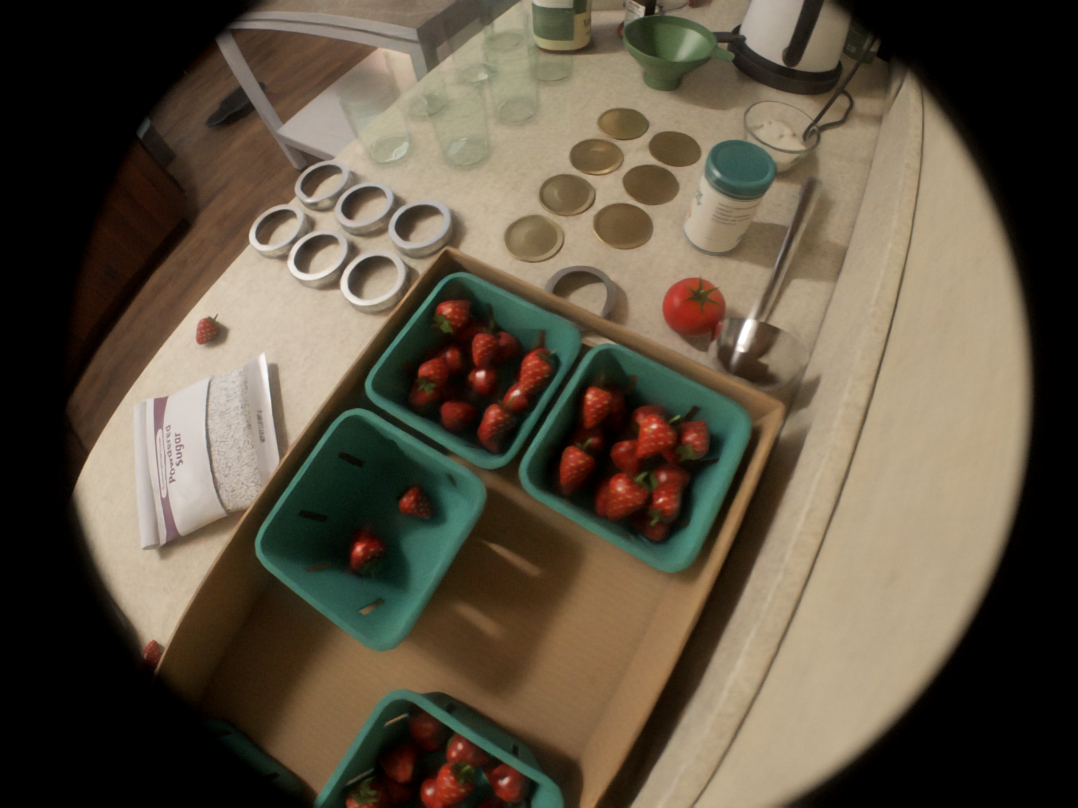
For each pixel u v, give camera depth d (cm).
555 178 49.2
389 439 33.2
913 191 35.2
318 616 33.1
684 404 33.4
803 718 17.8
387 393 33.9
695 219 42.2
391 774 25.2
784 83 53.5
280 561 28.6
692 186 48.3
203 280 159.4
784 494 30.1
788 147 46.5
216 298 45.4
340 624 26.3
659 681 24.2
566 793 26.3
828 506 25.9
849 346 31.9
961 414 18.5
